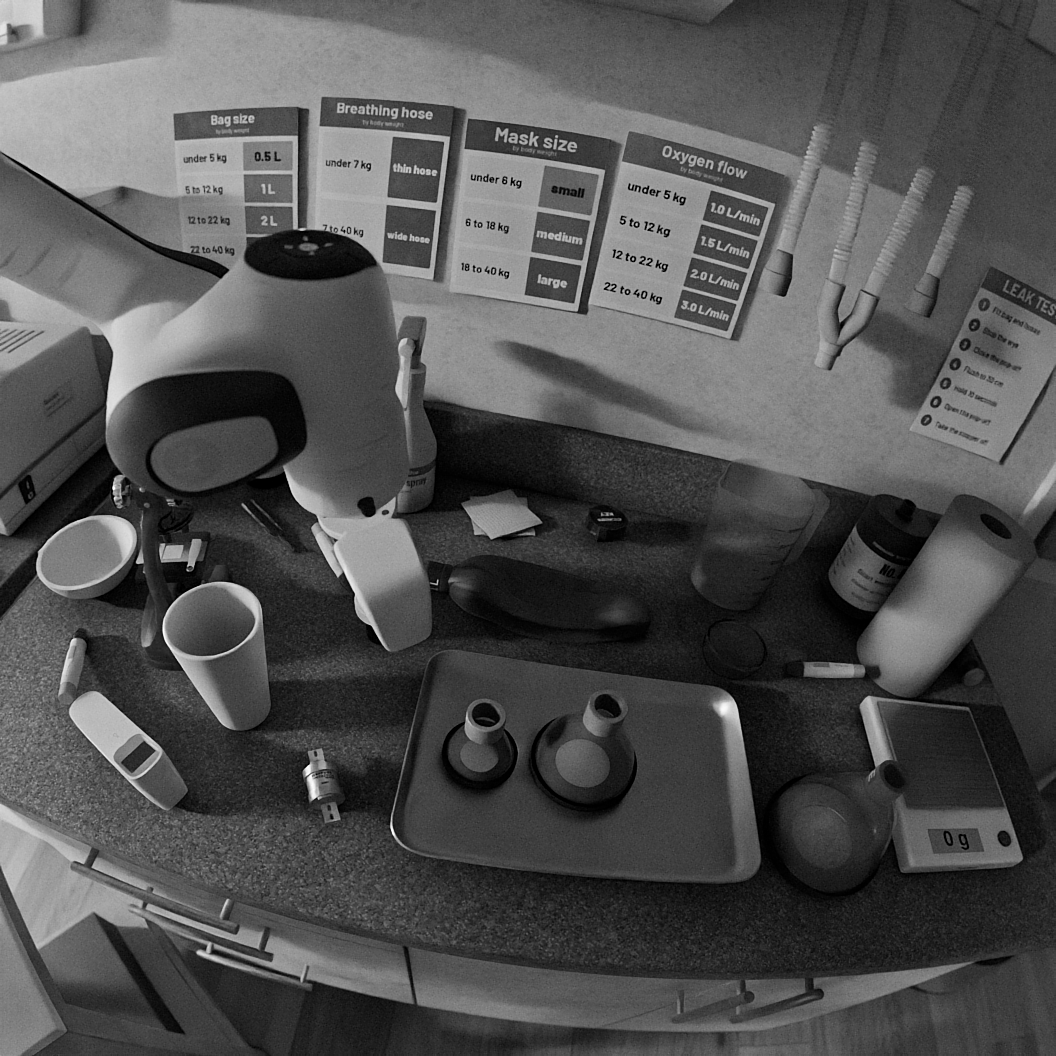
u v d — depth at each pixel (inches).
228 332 10.33
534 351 27.31
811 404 27.32
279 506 27.48
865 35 16.26
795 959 15.17
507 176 21.95
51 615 19.97
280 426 11.55
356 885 15.45
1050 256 20.15
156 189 22.63
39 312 26.98
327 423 12.69
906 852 17.46
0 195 7.72
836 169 20.10
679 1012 21.12
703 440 29.40
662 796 19.26
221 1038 29.46
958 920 16.15
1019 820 19.54
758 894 16.87
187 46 18.21
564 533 29.37
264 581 23.77
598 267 24.19
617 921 15.83
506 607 23.67
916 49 16.11
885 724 21.55
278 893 14.72
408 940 14.74
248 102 20.12
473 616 24.37
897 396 26.29
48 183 9.11
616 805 18.79
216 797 16.49
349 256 10.88
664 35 17.69
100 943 29.09
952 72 16.32
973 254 21.09
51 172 21.60
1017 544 19.45
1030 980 41.63
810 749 21.61
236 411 10.69
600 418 29.26
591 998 24.87
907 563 24.83
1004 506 29.34
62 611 20.25
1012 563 18.71
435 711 20.52
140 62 18.46
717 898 16.68
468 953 14.97
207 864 14.81
